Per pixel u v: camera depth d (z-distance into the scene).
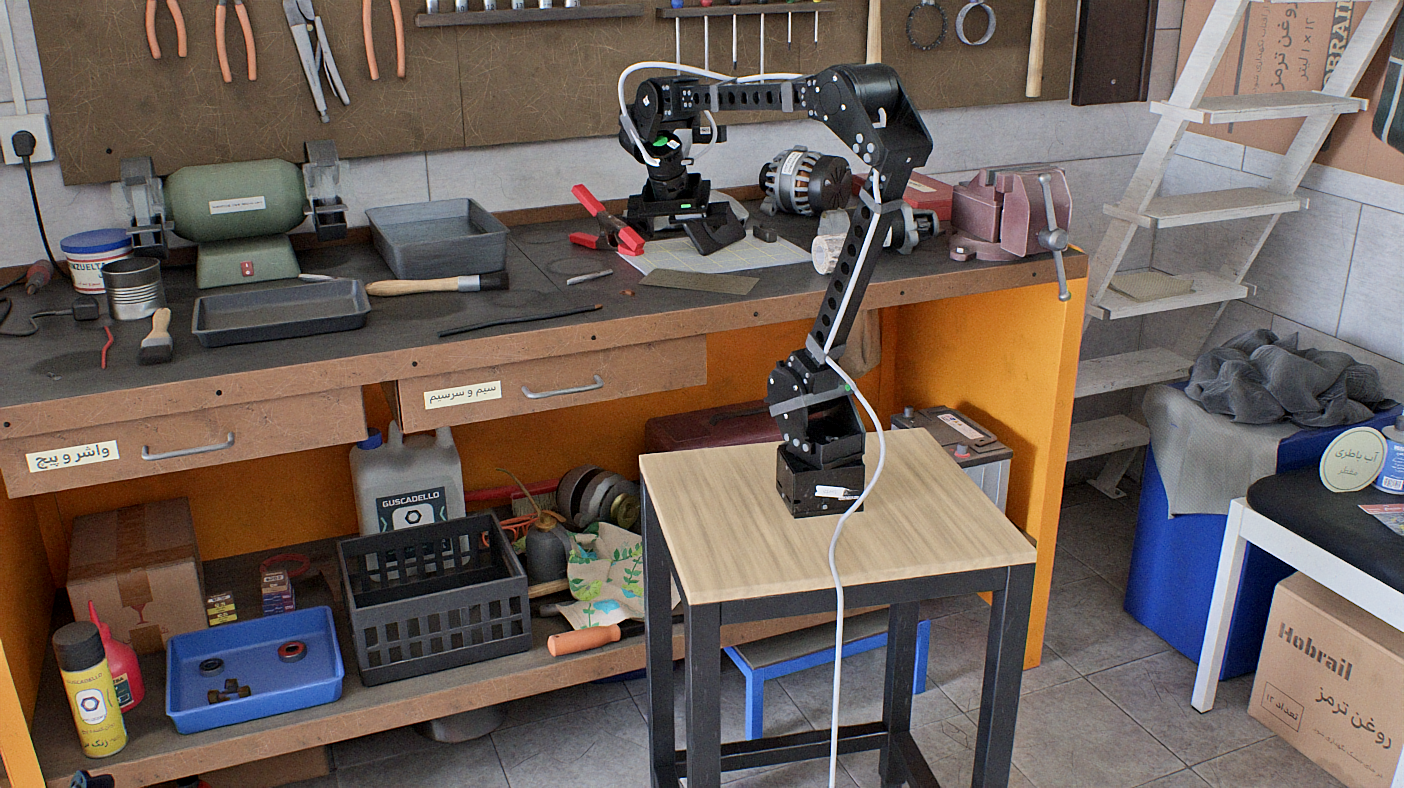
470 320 1.718
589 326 1.698
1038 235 1.894
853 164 2.478
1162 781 2.019
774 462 1.673
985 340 2.336
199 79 1.913
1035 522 2.272
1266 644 2.113
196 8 1.873
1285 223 2.491
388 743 2.145
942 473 1.634
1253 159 2.544
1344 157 2.314
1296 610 2.037
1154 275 2.511
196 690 1.850
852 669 2.342
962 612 2.524
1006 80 2.504
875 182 1.306
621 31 2.153
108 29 1.835
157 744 1.733
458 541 2.088
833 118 1.313
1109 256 2.311
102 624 1.782
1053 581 2.633
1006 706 1.521
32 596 1.936
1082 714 2.196
